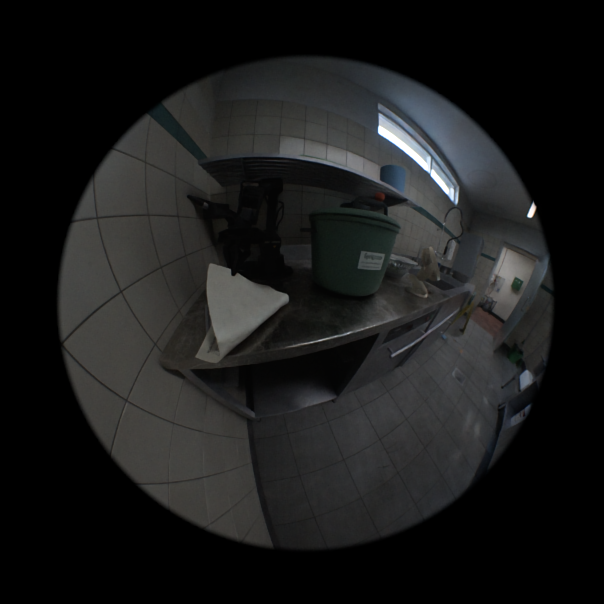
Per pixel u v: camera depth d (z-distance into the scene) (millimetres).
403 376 946
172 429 129
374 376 795
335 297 405
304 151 459
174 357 172
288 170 385
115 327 83
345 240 295
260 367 888
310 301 378
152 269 189
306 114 294
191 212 335
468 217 1121
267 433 599
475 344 1071
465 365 845
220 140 290
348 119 331
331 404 805
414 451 379
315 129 372
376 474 326
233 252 259
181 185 228
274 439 569
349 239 290
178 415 170
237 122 247
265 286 400
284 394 726
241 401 637
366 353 438
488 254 1054
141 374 118
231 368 430
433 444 361
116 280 90
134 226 110
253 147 379
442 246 1260
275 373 858
